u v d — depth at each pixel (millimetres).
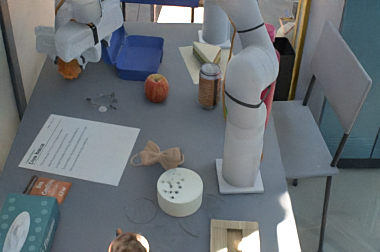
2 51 1379
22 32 1562
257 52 997
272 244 1057
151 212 1120
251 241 1044
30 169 1216
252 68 971
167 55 1643
